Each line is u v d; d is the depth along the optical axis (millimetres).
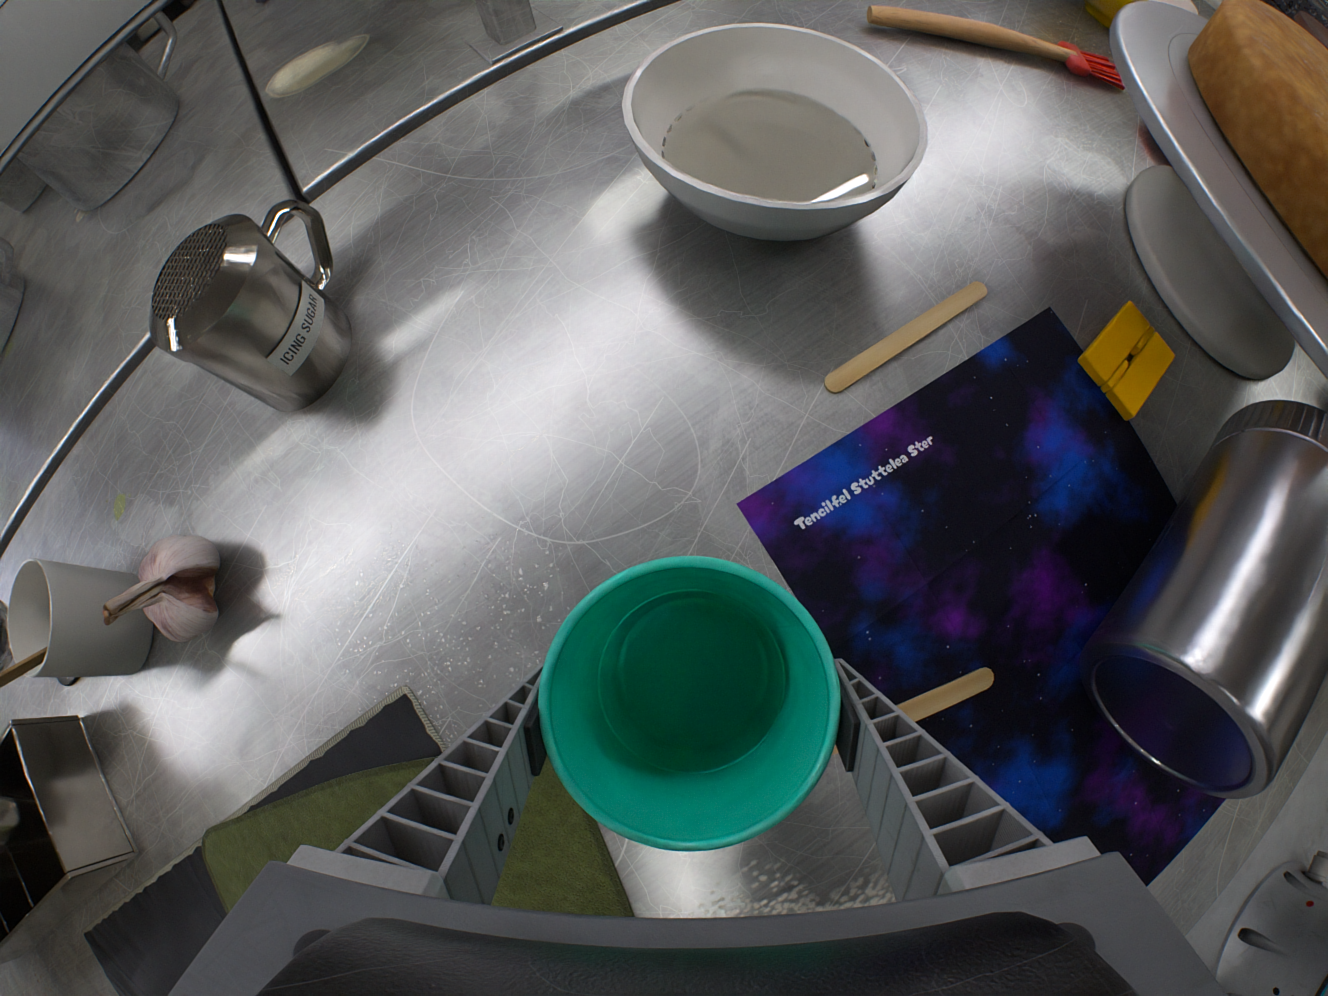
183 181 313
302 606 243
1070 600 226
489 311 265
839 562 235
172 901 212
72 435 280
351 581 244
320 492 253
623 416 251
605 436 250
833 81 240
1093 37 304
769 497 241
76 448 272
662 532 241
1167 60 162
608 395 253
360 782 223
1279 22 108
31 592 189
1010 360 248
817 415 247
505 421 254
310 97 316
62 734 212
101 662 205
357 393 261
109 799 221
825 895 209
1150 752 189
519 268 269
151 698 237
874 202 204
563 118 289
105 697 238
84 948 202
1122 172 272
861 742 123
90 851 185
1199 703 142
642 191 275
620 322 260
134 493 261
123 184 323
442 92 303
